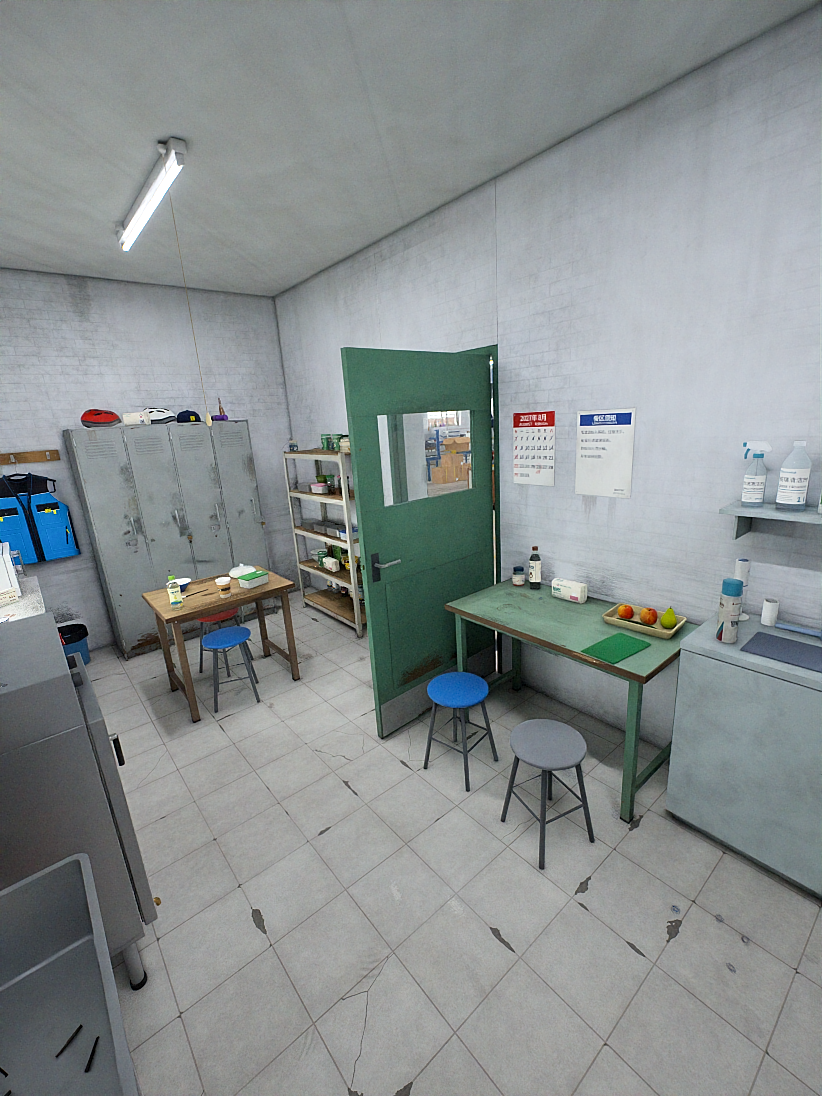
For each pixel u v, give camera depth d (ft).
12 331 11.219
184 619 9.271
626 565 7.928
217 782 8.061
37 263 10.802
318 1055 4.501
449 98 6.059
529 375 8.542
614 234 6.944
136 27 4.705
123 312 12.517
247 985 5.102
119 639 12.757
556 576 9.054
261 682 11.121
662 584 7.537
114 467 11.694
